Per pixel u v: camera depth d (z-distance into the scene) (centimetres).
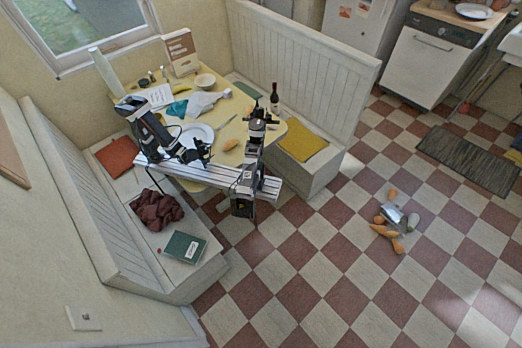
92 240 90.0
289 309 158.7
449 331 149.7
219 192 210.5
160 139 102.7
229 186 120.5
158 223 142.9
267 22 165.2
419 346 145.8
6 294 45.8
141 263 123.2
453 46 197.3
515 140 228.7
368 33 234.1
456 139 237.8
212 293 165.3
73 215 96.0
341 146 179.2
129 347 67.7
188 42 165.6
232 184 113.4
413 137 241.3
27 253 58.8
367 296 161.9
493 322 151.9
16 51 128.8
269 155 207.0
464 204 198.4
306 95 179.7
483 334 148.5
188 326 140.7
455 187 207.7
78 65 153.7
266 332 151.7
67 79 151.3
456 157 225.3
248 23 181.6
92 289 74.1
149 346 78.5
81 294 67.2
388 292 162.9
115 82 159.4
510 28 214.0
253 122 97.1
